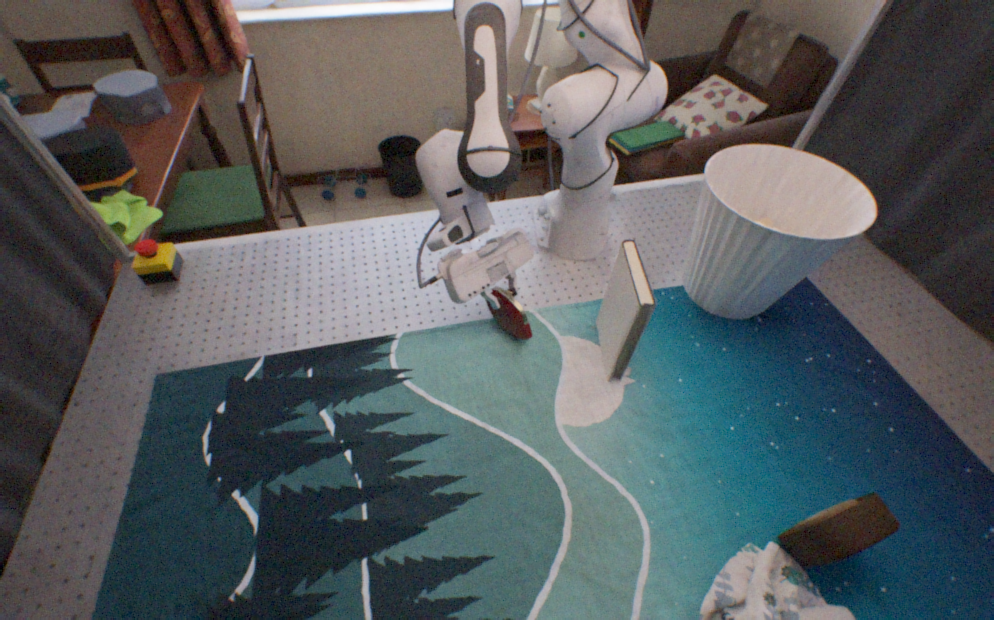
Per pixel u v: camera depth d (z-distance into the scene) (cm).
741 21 218.2
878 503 59.0
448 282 79.8
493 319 93.4
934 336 92.3
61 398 79.9
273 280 99.7
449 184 76.6
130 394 81.4
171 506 69.2
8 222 75.1
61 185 86.5
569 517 68.9
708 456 75.4
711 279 88.6
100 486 71.1
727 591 61.3
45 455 149.4
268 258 104.1
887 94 101.5
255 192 188.1
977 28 84.9
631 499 70.8
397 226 111.9
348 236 109.3
